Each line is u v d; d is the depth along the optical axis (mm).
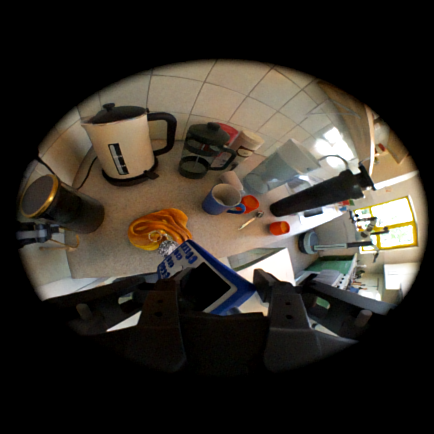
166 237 233
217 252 315
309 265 1873
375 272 913
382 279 670
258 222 405
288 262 436
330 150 482
